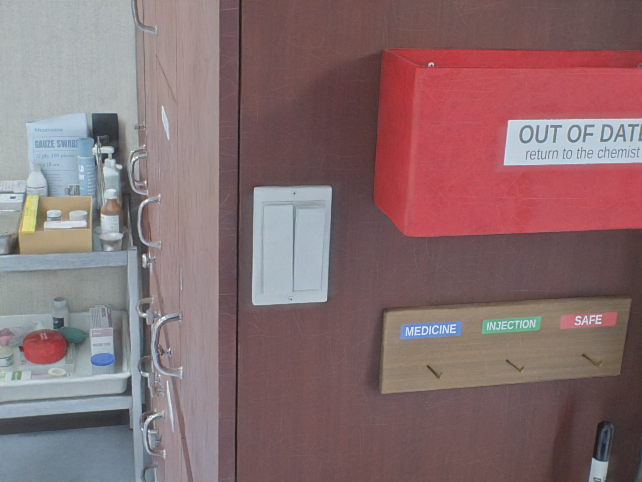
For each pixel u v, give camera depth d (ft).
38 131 8.712
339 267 3.061
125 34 9.011
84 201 8.755
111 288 9.836
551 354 3.315
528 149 2.660
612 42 3.012
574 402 3.460
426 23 2.853
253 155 2.869
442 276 3.158
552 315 3.261
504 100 2.595
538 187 2.709
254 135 2.849
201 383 3.697
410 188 2.630
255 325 3.063
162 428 6.852
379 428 3.305
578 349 3.334
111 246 7.957
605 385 3.466
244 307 3.032
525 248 3.194
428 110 2.554
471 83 2.556
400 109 2.669
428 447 3.380
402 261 3.105
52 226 8.168
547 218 2.750
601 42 3.003
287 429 3.222
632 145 2.731
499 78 2.570
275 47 2.774
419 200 2.638
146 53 7.034
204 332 3.499
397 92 2.690
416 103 2.550
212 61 2.917
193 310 3.924
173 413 5.515
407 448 3.361
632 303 3.370
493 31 2.909
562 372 3.352
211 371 3.306
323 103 2.864
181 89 4.086
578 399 3.459
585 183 2.740
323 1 2.760
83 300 9.811
